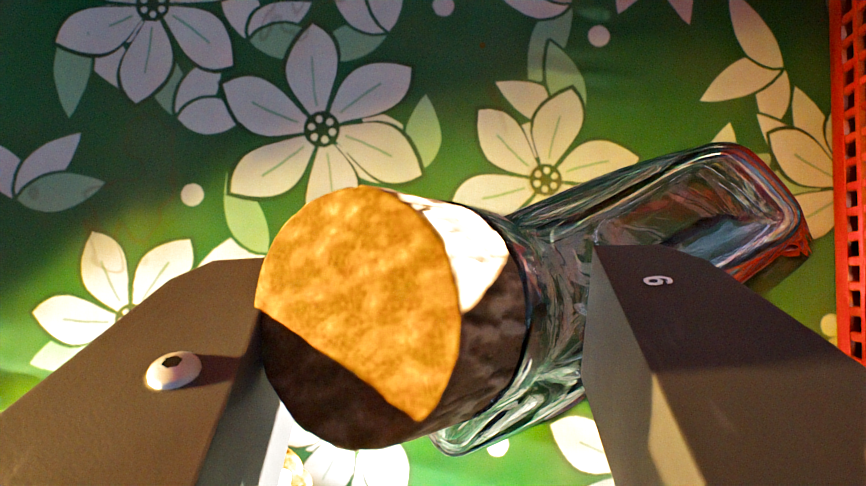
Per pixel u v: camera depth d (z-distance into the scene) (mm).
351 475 328
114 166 339
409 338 74
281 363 84
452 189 341
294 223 84
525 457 331
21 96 341
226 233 337
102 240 336
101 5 346
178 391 73
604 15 351
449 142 343
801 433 64
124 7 346
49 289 334
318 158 342
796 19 353
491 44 348
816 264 342
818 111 349
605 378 93
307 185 340
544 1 351
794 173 346
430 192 341
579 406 334
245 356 79
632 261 93
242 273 95
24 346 331
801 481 59
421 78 346
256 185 340
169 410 71
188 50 345
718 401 69
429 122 344
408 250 75
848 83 346
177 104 343
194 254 336
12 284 333
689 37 351
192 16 347
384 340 76
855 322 336
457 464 330
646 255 95
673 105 347
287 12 348
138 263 335
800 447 63
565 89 347
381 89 345
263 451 85
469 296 72
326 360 80
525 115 346
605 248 97
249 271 95
